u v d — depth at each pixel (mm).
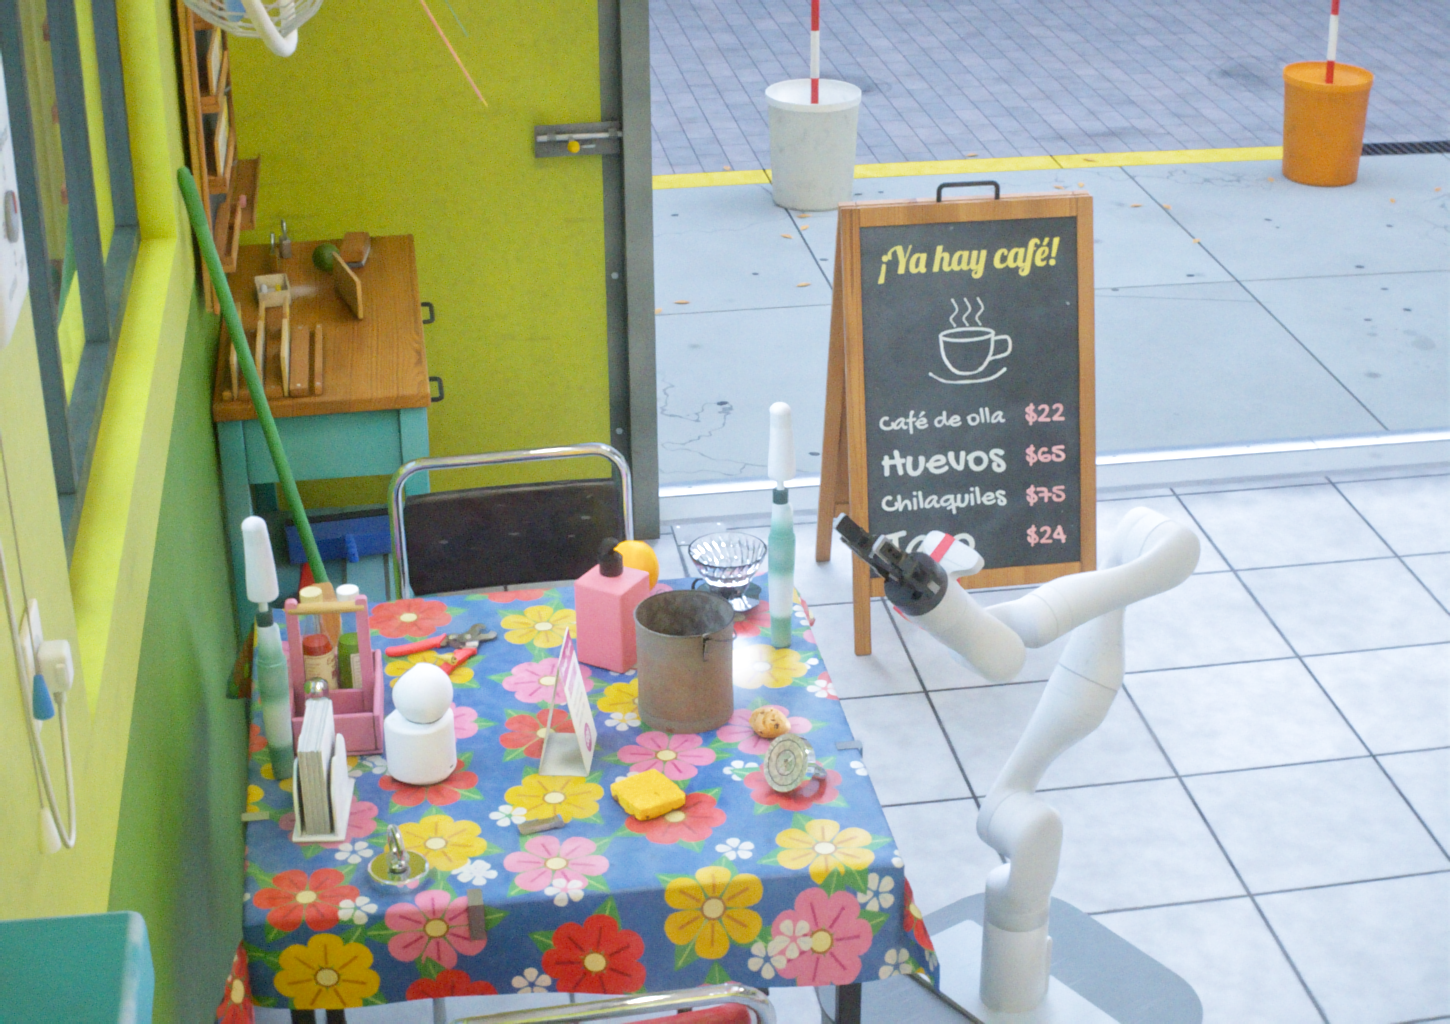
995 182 4637
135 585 2701
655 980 2834
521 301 5083
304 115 4823
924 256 4660
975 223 4660
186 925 2926
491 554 3747
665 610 3161
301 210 4912
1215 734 4532
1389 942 3906
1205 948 3903
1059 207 4673
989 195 4681
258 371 3995
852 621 4962
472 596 3460
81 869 2086
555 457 3733
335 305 4426
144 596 2785
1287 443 5773
